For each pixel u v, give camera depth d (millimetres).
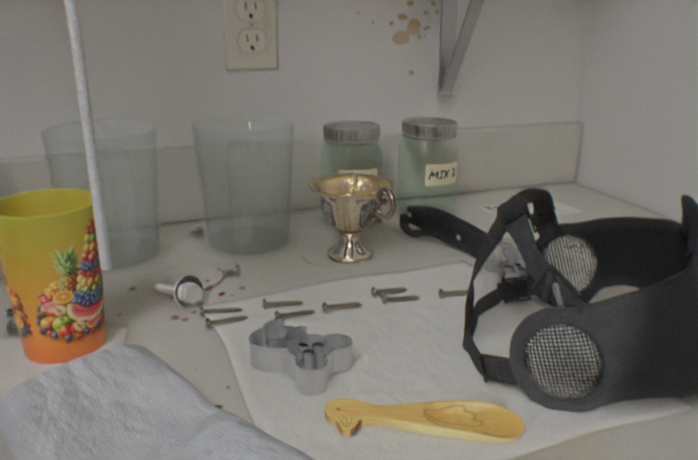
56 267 475
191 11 780
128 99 787
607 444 417
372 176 740
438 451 407
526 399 463
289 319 579
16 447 386
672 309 411
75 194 528
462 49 858
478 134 954
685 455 407
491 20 926
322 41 849
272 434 423
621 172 957
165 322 574
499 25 933
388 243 770
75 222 475
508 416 439
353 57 870
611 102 960
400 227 802
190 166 818
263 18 807
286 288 645
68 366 435
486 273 637
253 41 809
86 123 318
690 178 841
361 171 791
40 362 503
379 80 894
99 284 515
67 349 502
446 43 887
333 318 582
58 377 426
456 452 407
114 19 753
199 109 820
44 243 465
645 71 893
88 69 760
